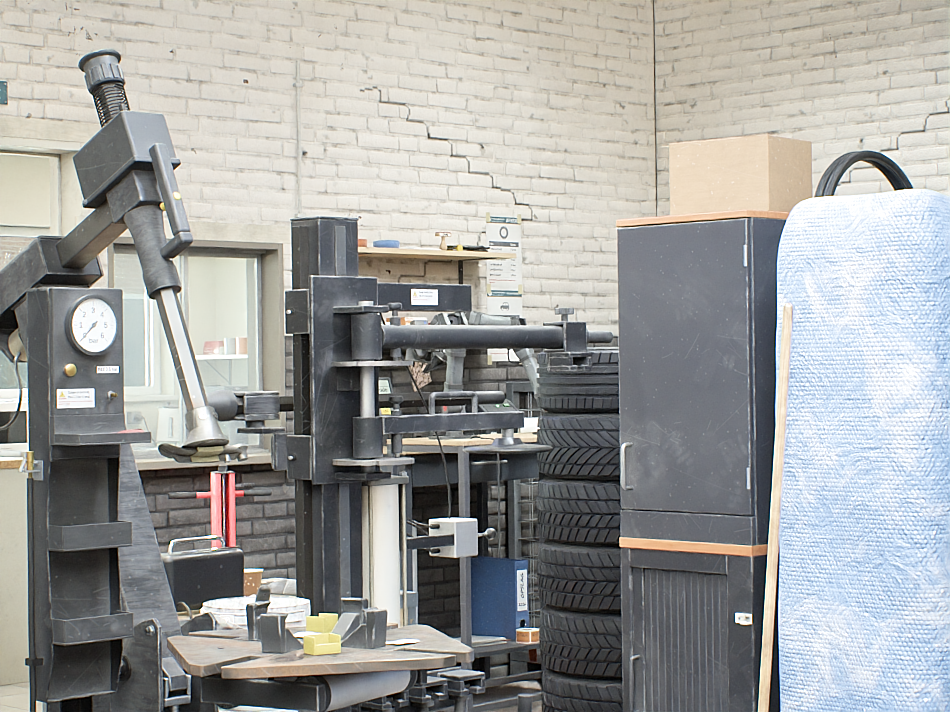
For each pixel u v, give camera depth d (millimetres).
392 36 8170
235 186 7605
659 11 9290
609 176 9086
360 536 4687
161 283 4237
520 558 8554
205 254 7629
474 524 4996
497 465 7882
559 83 8860
